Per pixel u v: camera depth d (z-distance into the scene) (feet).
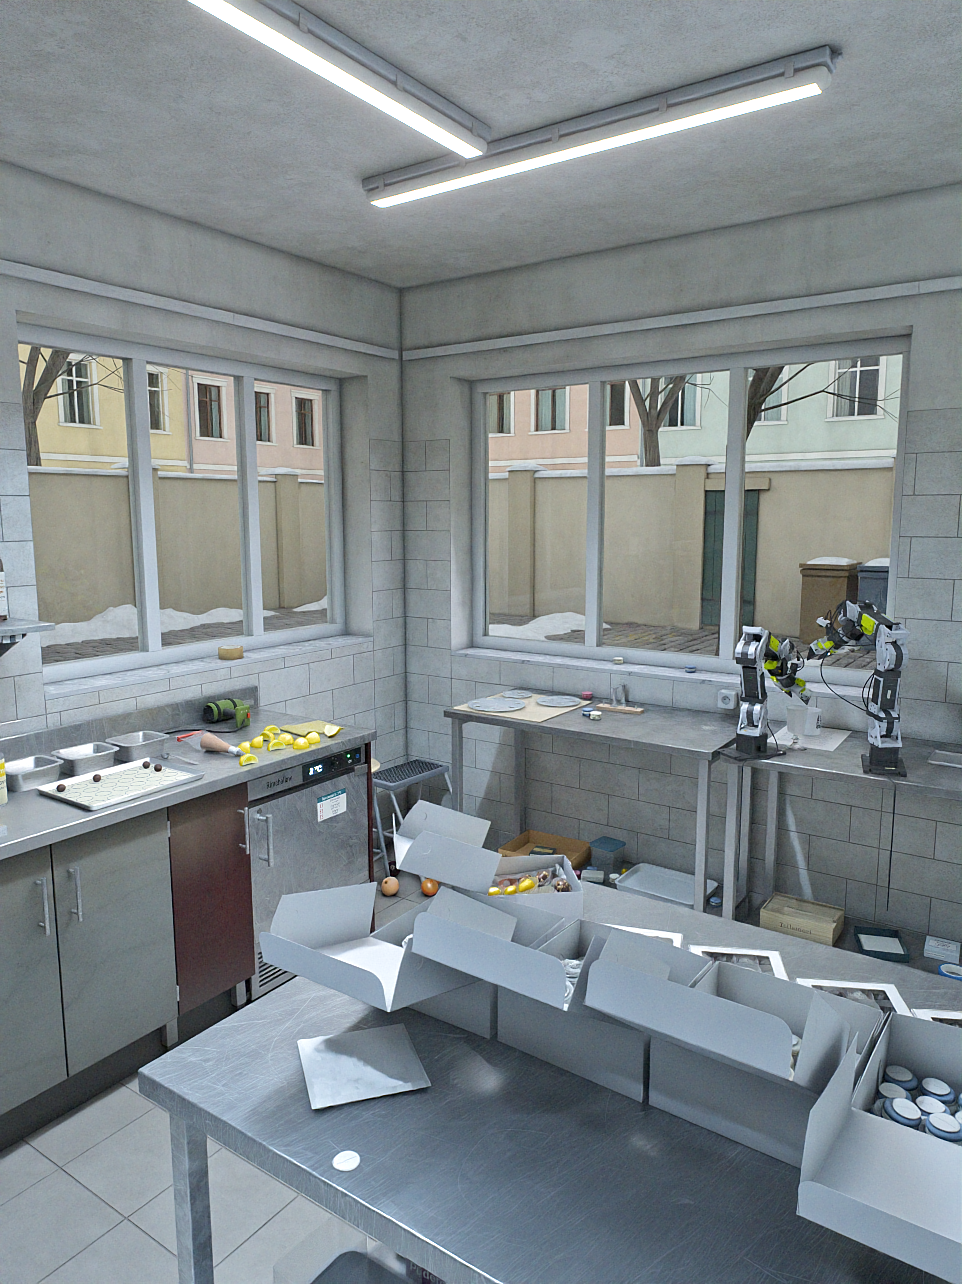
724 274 11.362
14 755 9.641
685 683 12.318
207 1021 9.726
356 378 14.024
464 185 9.136
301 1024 4.761
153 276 10.654
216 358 12.229
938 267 9.991
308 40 6.426
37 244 9.479
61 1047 8.052
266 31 6.205
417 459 14.549
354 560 14.511
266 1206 7.269
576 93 7.661
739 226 11.185
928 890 10.820
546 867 6.290
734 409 12.098
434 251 12.289
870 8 6.377
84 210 9.879
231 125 8.278
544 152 8.371
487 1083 4.266
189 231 11.018
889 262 10.267
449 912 4.146
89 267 9.980
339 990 4.046
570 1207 3.504
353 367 13.611
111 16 6.457
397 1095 4.180
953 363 10.018
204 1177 4.500
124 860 8.442
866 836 11.165
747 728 10.080
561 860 6.292
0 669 9.495
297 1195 7.389
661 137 8.565
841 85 7.528
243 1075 4.331
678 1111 4.019
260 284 12.000
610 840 12.901
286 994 5.058
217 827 9.341
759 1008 4.624
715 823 12.308
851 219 10.442
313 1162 3.750
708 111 7.484
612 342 12.354
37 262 9.494
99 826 8.086
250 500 12.918
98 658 11.197
